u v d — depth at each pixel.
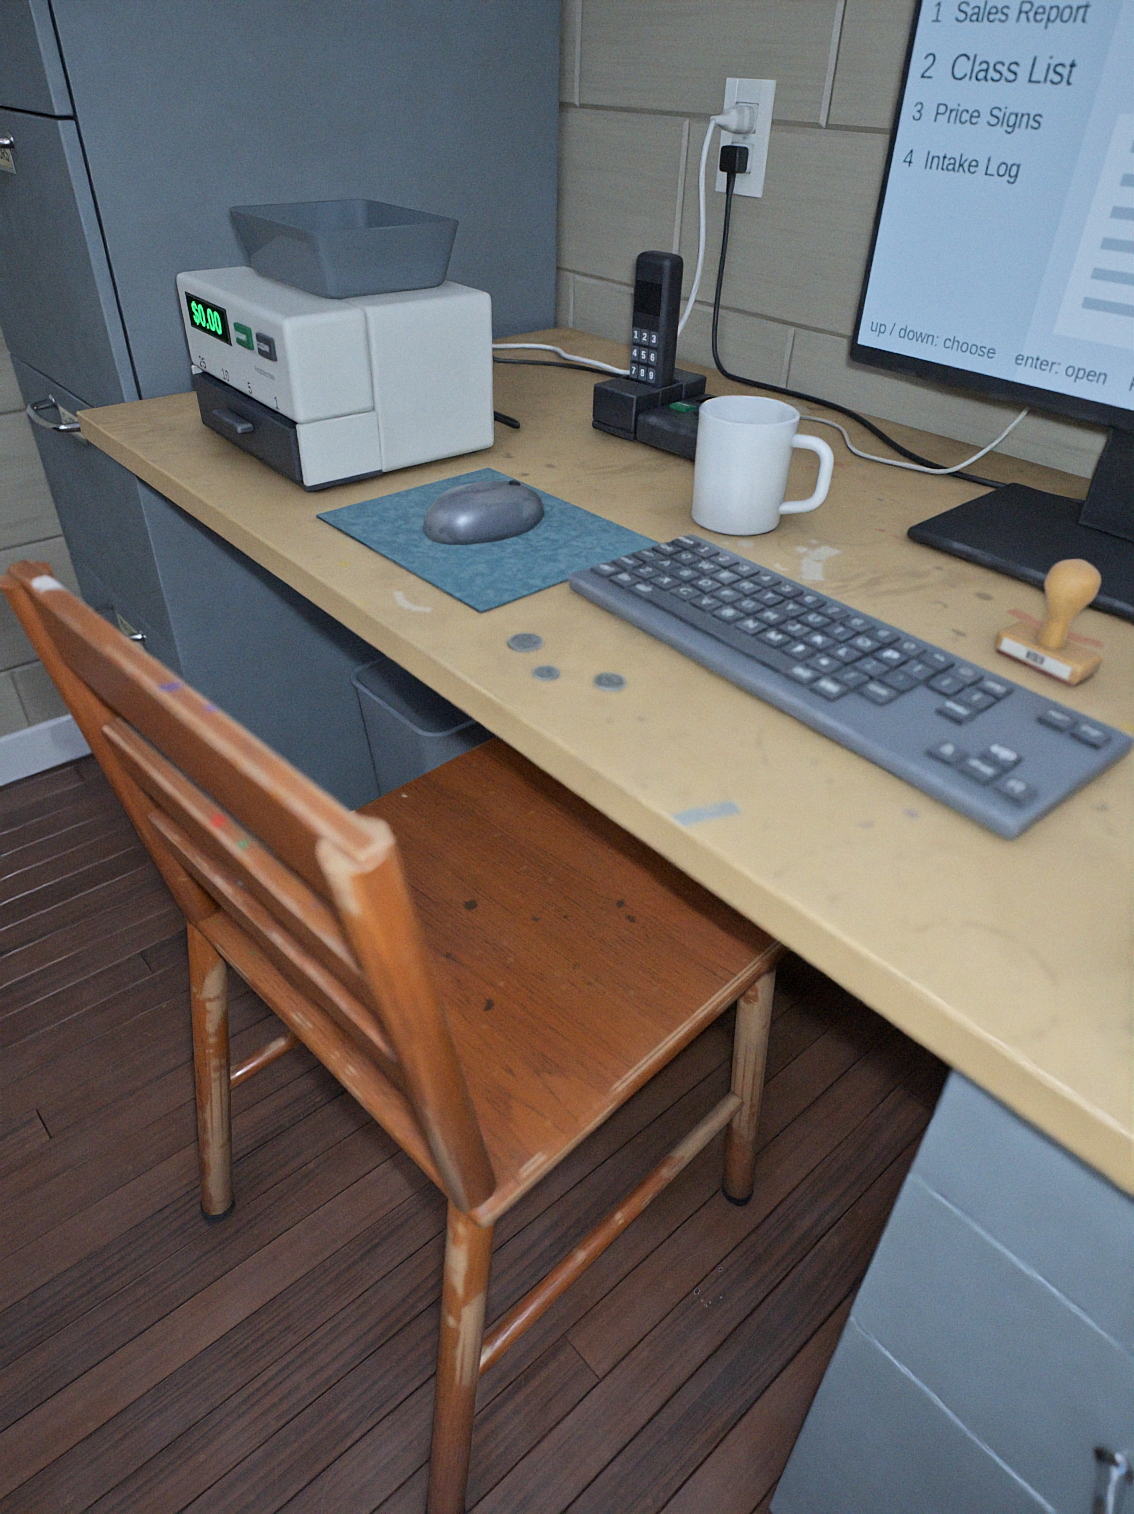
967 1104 0.478
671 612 0.673
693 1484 0.901
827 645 0.640
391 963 0.463
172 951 1.410
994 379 0.803
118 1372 0.964
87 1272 1.041
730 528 0.821
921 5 0.738
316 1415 0.939
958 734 0.566
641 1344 0.998
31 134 1.016
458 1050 0.750
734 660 0.628
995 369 0.798
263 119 1.070
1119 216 0.693
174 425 1.025
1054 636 0.644
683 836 0.516
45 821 1.635
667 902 0.887
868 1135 1.199
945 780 0.529
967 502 0.869
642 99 1.218
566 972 0.817
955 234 0.781
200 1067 0.959
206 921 0.854
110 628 0.569
